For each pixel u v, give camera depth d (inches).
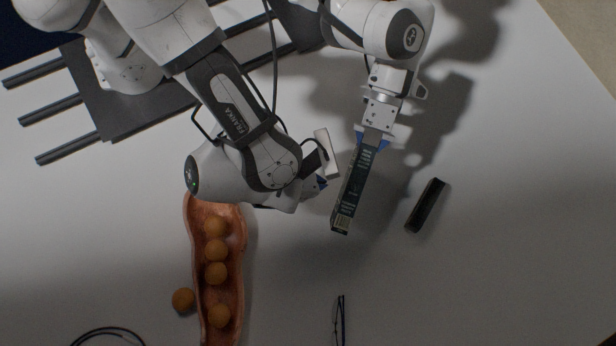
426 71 49.94
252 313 41.19
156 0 21.31
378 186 45.64
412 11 31.82
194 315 40.76
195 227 41.96
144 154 44.76
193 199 42.23
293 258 42.90
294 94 47.90
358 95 48.44
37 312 39.85
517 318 42.87
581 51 92.46
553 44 52.26
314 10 49.74
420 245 44.20
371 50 31.88
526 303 43.34
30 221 42.06
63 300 40.30
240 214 41.95
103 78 45.34
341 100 48.12
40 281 40.61
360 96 48.43
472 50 51.19
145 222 42.83
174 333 40.20
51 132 44.69
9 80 45.22
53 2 31.50
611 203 47.03
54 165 43.76
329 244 43.55
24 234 41.68
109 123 44.33
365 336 41.35
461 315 42.55
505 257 44.50
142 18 21.72
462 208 45.63
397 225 44.61
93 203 42.98
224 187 30.01
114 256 41.72
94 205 42.93
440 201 45.67
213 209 42.78
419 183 46.06
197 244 41.24
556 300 43.65
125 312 40.40
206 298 40.74
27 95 45.61
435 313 42.42
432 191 43.23
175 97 45.65
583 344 42.63
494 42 51.72
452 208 45.55
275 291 41.90
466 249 44.43
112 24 36.74
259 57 47.96
